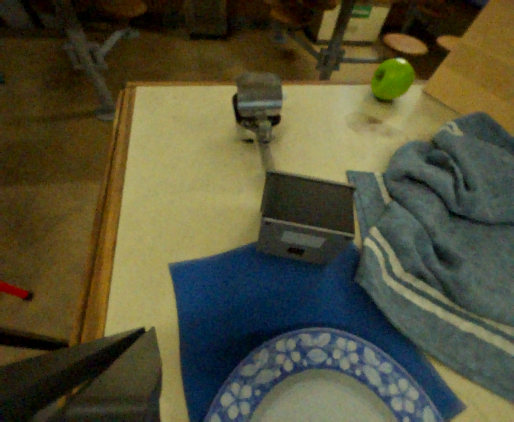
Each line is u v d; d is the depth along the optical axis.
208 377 0.216
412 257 0.267
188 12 2.101
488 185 0.351
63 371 0.077
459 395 0.230
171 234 0.294
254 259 0.285
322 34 2.426
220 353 0.228
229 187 0.344
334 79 2.141
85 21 2.243
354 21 2.386
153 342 0.104
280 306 0.258
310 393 0.206
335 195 0.245
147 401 0.061
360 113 0.487
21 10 1.891
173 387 0.211
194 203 0.323
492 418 0.222
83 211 1.148
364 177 0.378
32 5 1.333
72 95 1.635
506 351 0.253
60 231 1.080
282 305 0.259
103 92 1.436
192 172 0.353
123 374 0.074
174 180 0.341
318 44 2.516
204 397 0.208
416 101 0.539
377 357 0.215
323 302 0.265
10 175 1.220
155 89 0.462
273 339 0.214
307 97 0.502
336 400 0.205
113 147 0.375
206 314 0.246
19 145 1.338
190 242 0.290
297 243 0.252
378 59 1.628
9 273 0.959
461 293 0.251
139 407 0.060
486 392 0.233
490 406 0.227
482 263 0.310
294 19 1.608
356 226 0.329
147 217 0.303
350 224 0.229
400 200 0.330
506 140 0.420
